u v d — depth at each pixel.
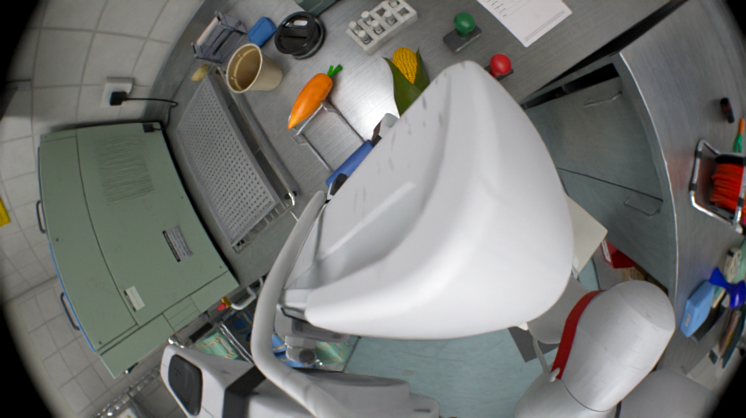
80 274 0.180
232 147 0.429
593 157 0.590
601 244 0.946
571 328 0.180
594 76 0.540
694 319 0.191
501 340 1.384
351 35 0.335
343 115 0.396
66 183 0.195
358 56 0.366
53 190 0.157
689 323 0.208
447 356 1.521
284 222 0.478
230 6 0.389
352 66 0.372
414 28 0.332
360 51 0.363
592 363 0.126
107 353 0.159
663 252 0.336
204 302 0.429
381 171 0.080
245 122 0.451
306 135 0.421
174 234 0.447
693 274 0.231
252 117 0.444
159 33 0.307
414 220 0.051
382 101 0.375
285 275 0.088
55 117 0.156
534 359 1.353
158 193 0.448
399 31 0.334
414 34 0.335
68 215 0.188
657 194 0.320
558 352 0.180
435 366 1.572
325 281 0.093
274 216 0.481
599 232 0.401
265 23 0.371
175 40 0.360
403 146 0.072
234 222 0.472
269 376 0.052
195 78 0.419
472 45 0.317
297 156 0.436
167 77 0.426
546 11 0.261
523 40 0.290
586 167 0.673
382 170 0.079
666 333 0.076
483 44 0.312
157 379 0.615
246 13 0.393
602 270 0.984
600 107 0.422
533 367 1.370
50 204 0.144
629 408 0.084
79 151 0.241
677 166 0.230
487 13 0.294
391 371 1.695
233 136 0.422
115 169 0.340
